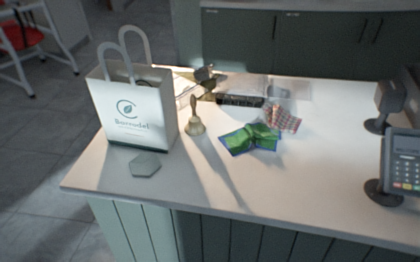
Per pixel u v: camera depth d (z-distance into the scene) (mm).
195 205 840
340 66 2347
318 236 904
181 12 2781
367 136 1045
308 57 2344
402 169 756
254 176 915
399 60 2241
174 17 2825
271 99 1224
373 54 2242
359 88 1269
